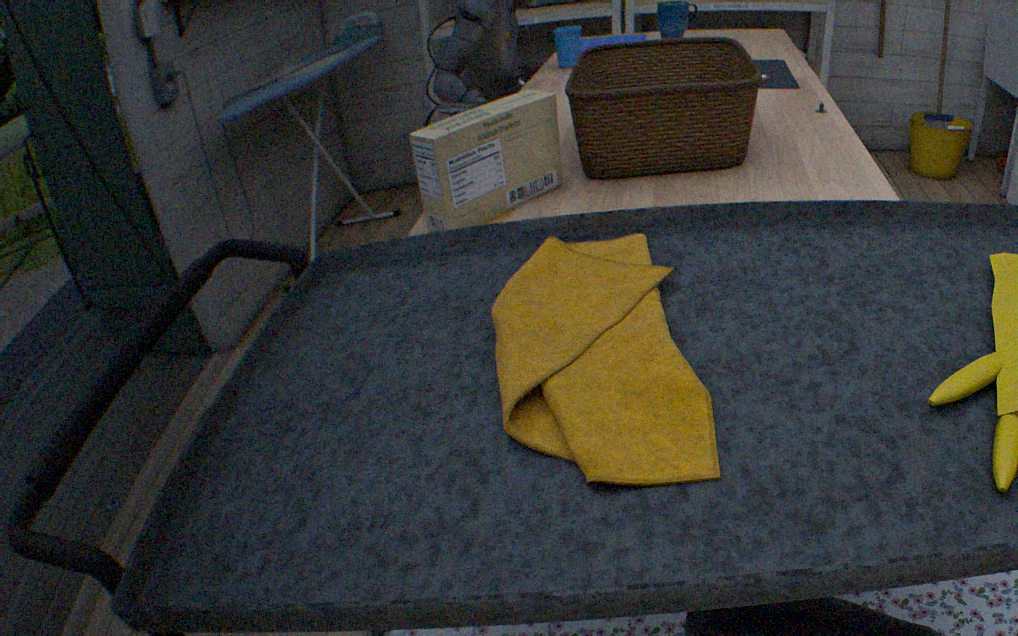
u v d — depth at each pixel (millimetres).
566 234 660
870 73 3221
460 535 380
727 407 495
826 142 1019
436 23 2169
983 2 3042
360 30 2102
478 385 481
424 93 2601
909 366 556
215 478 368
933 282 661
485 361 503
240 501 359
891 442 489
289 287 2098
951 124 3341
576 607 345
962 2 3024
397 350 501
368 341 506
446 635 696
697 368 524
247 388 439
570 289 580
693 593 359
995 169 3558
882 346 572
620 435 451
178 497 336
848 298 621
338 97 2420
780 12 2879
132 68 1018
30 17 689
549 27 2605
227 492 362
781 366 537
